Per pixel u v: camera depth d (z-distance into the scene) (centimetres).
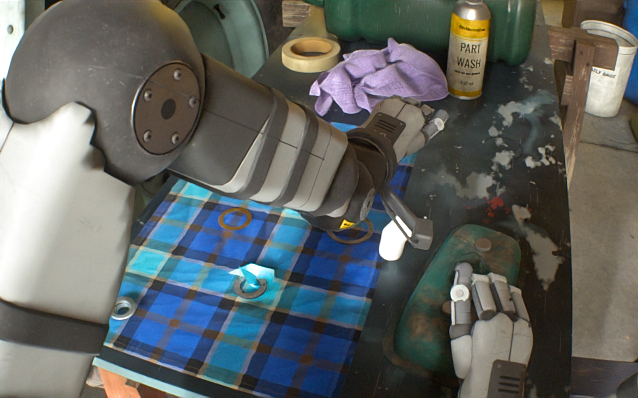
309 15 124.4
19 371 18.9
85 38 19.1
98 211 20.8
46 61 19.0
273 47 150.6
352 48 109.9
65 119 18.7
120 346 55.7
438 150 82.6
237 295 61.5
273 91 30.6
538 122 89.0
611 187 207.0
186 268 64.6
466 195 74.5
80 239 20.3
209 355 55.3
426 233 52.6
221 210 72.5
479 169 78.9
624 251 178.9
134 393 64.7
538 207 72.4
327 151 37.7
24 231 18.2
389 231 63.4
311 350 55.9
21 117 19.9
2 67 57.3
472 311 53.3
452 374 52.1
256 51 147.1
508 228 69.4
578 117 131.4
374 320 58.8
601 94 241.8
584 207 197.8
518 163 80.1
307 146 34.6
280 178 33.5
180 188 76.2
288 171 34.0
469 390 39.0
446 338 51.3
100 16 19.5
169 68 20.9
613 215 193.8
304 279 63.3
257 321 58.8
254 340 56.8
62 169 18.8
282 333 57.6
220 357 55.1
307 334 57.4
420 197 74.3
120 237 22.4
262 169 31.1
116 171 21.3
